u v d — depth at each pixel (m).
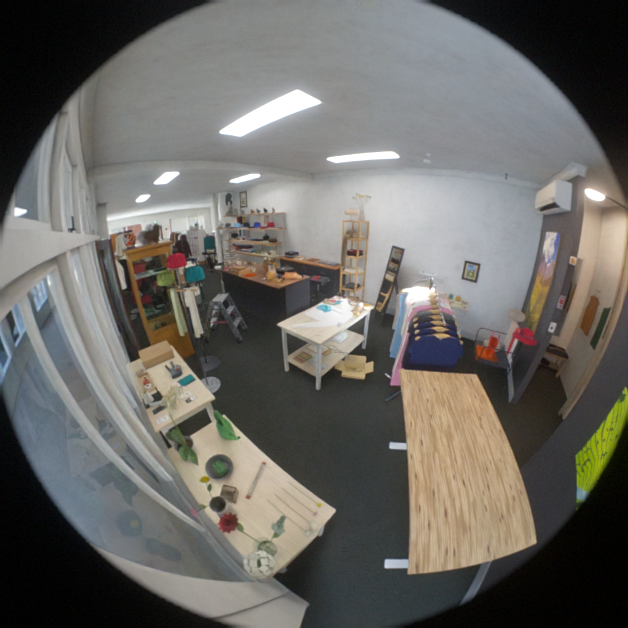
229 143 2.246
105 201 4.024
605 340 1.202
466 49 0.442
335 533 1.191
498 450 0.908
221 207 7.703
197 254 9.408
